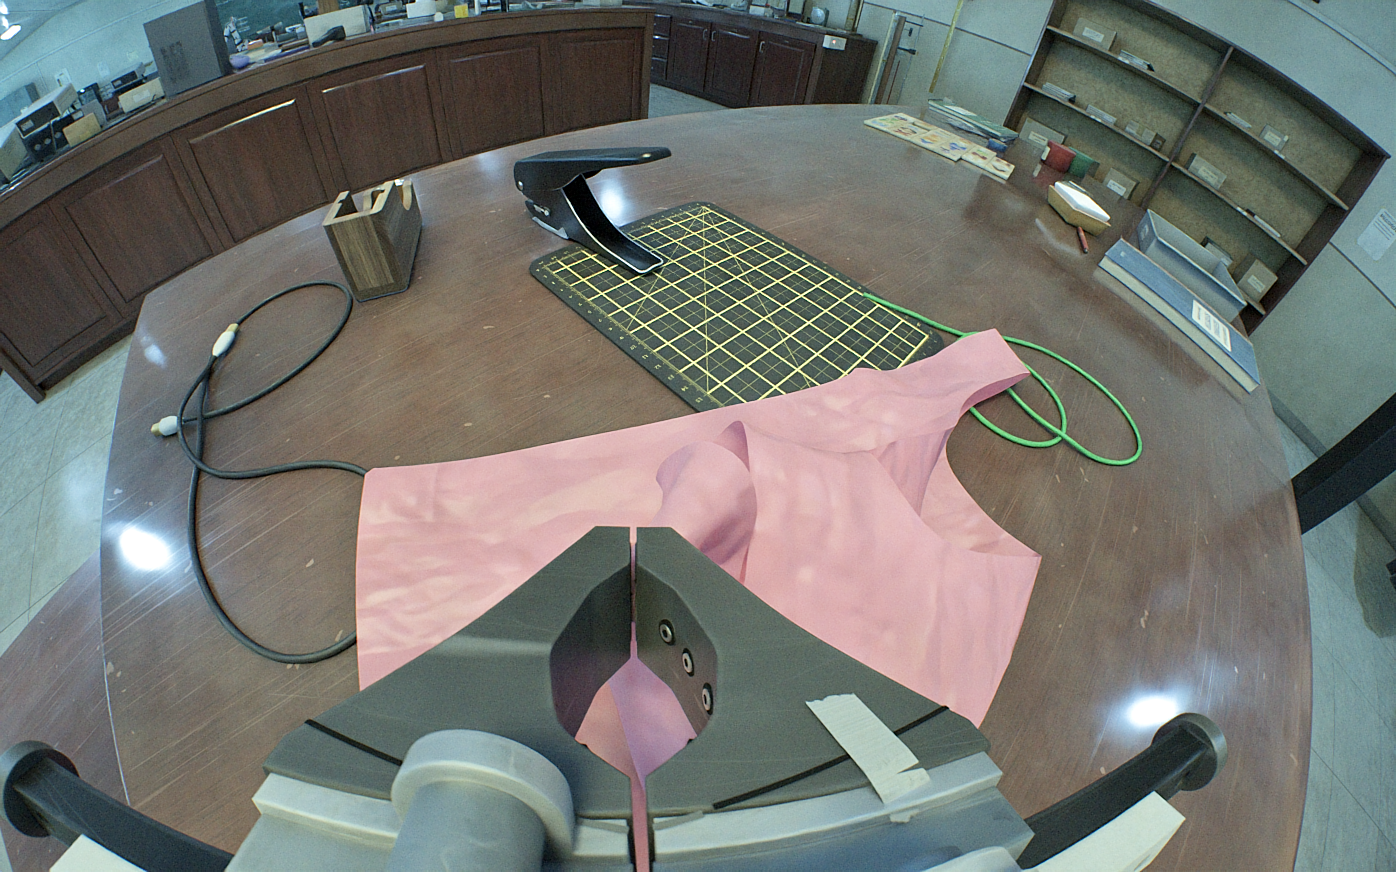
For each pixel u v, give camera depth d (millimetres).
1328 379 1617
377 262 291
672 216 435
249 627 150
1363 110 845
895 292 403
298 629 158
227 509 183
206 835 83
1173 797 139
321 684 146
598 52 2151
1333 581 1120
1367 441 867
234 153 1187
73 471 737
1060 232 647
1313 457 1787
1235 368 452
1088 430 322
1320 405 1709
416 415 249
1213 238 1983
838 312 363
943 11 2537
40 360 786
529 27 1782
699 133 642
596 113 2437
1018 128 2670
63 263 755
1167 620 213
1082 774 155
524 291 336
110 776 135
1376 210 1016
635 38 2229
